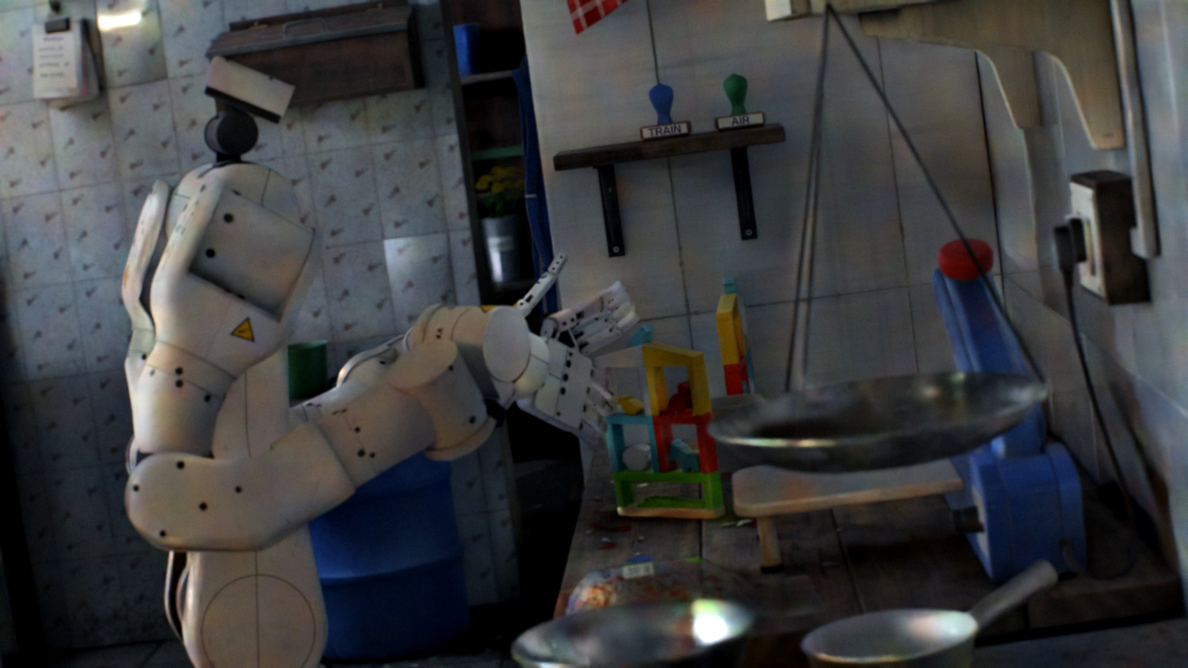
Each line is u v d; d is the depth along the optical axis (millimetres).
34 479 5471
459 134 5363
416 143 5333
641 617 1901
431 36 5300
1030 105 2492
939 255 2332
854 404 1873
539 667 1748
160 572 5486
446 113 5321
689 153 2909
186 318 2191
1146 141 1912
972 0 1989
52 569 5498
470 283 5368
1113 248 1976
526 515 6489
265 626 2427
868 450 1638
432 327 2305
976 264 1737
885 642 1873
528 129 3309
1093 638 1900
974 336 2229
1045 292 2659
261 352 2218
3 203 5390
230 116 2431
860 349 3067
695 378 2492
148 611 5499
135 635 5509
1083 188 2021
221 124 2429
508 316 2293
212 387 2206
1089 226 2001
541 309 3343
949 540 2255
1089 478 2446
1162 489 2039
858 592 2101
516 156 7598
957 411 1827
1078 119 2255
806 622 2018
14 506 5440
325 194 5356
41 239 5397
